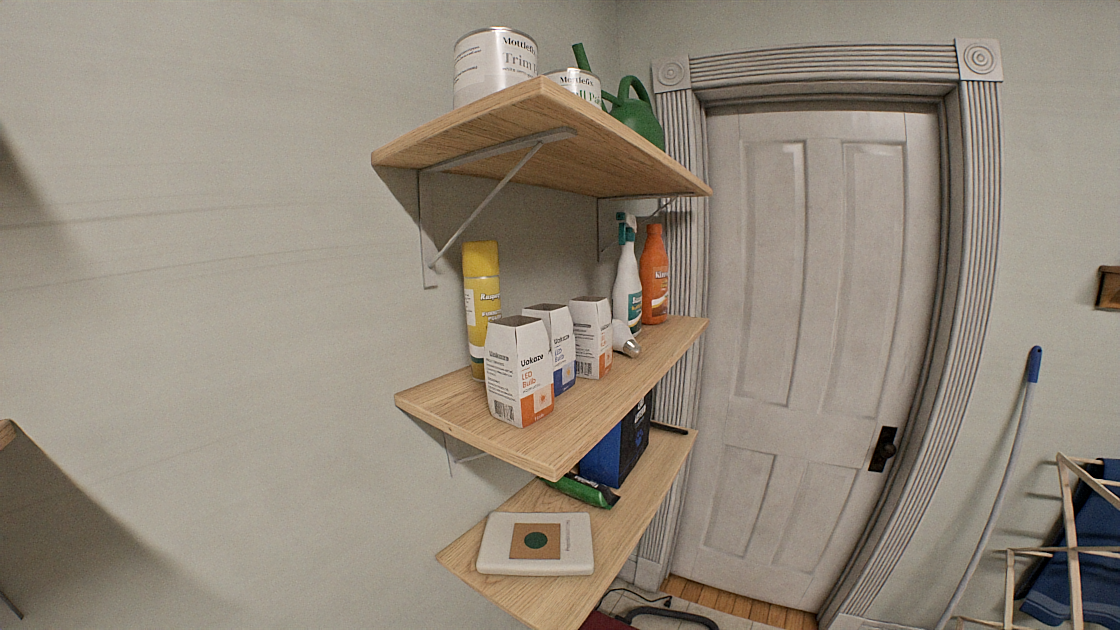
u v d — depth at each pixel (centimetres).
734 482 115.6
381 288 45.5
